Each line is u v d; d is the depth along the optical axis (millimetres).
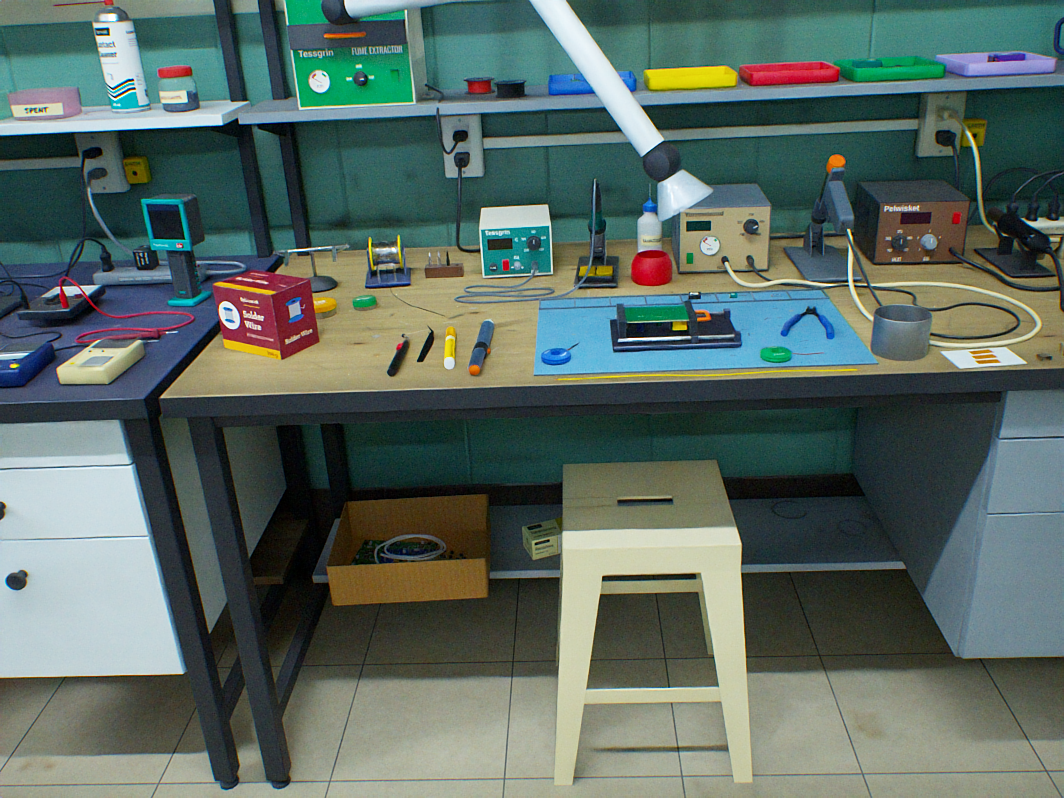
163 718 1814
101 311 1573
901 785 1584
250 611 1487
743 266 1669
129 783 1671
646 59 1775
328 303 1574
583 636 1518
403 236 1928
